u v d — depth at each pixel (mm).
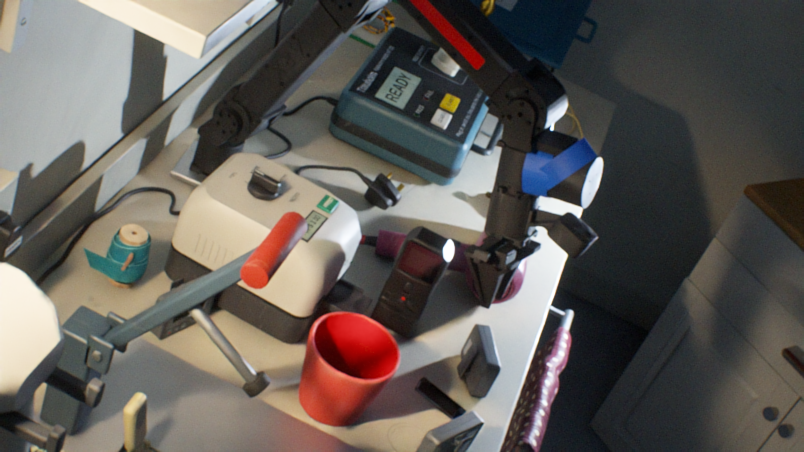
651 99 2949
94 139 1373
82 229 1399
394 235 1560
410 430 1338
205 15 765
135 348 1263
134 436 1117
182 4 766
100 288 1339
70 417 1120
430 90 1806
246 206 1329
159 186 1529
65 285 1322
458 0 1304
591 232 1340
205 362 1307
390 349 1303
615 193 3111
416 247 1386
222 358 1322
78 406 1109
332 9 1344
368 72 1781
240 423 1232
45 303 753
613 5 2857
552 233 1322
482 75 1298
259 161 1409
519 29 2400
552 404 2886
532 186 1314
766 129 2894
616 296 3259
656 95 2940
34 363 717
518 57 1304
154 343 1301
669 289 3206
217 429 1214
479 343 1423
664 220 3107
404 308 1433
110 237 1415
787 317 2381
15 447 760
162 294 1285
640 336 3252
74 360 1077
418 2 1304
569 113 2109
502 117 1301
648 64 2905
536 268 1691
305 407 1296
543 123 1277
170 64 1517
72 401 1107
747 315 2462
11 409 712
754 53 2807
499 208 1341
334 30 1374
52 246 1339
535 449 1502
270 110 1485
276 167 1412
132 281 1339
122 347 1100
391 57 1847
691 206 3062
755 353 2452
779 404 2414
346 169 1670
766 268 2412
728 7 2771
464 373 1433
